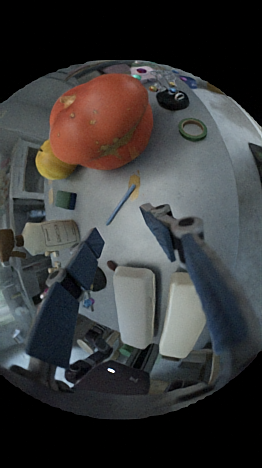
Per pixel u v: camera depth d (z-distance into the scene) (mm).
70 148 151
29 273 1319
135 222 299
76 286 74
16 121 640
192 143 191
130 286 256
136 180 277
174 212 247
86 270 85
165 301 290
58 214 464
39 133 1036
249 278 701
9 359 675
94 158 181
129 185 289
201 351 825
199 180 206
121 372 309
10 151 1079
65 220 379
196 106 142
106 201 332
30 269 1349
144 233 292
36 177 1741
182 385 85
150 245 289
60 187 434
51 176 311
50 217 503
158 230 63
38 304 1312
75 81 532
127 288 261
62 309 53
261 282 607
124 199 294
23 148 1008
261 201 552
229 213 185
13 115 531
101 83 71
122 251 333
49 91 567
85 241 106
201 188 207
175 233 50
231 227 187
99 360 469
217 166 177
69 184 403
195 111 152
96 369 324
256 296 633
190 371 779
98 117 115
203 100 490
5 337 990
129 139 167
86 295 432
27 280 1280
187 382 89
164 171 240
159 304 300
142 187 274
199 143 182
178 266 261
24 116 698
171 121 196
